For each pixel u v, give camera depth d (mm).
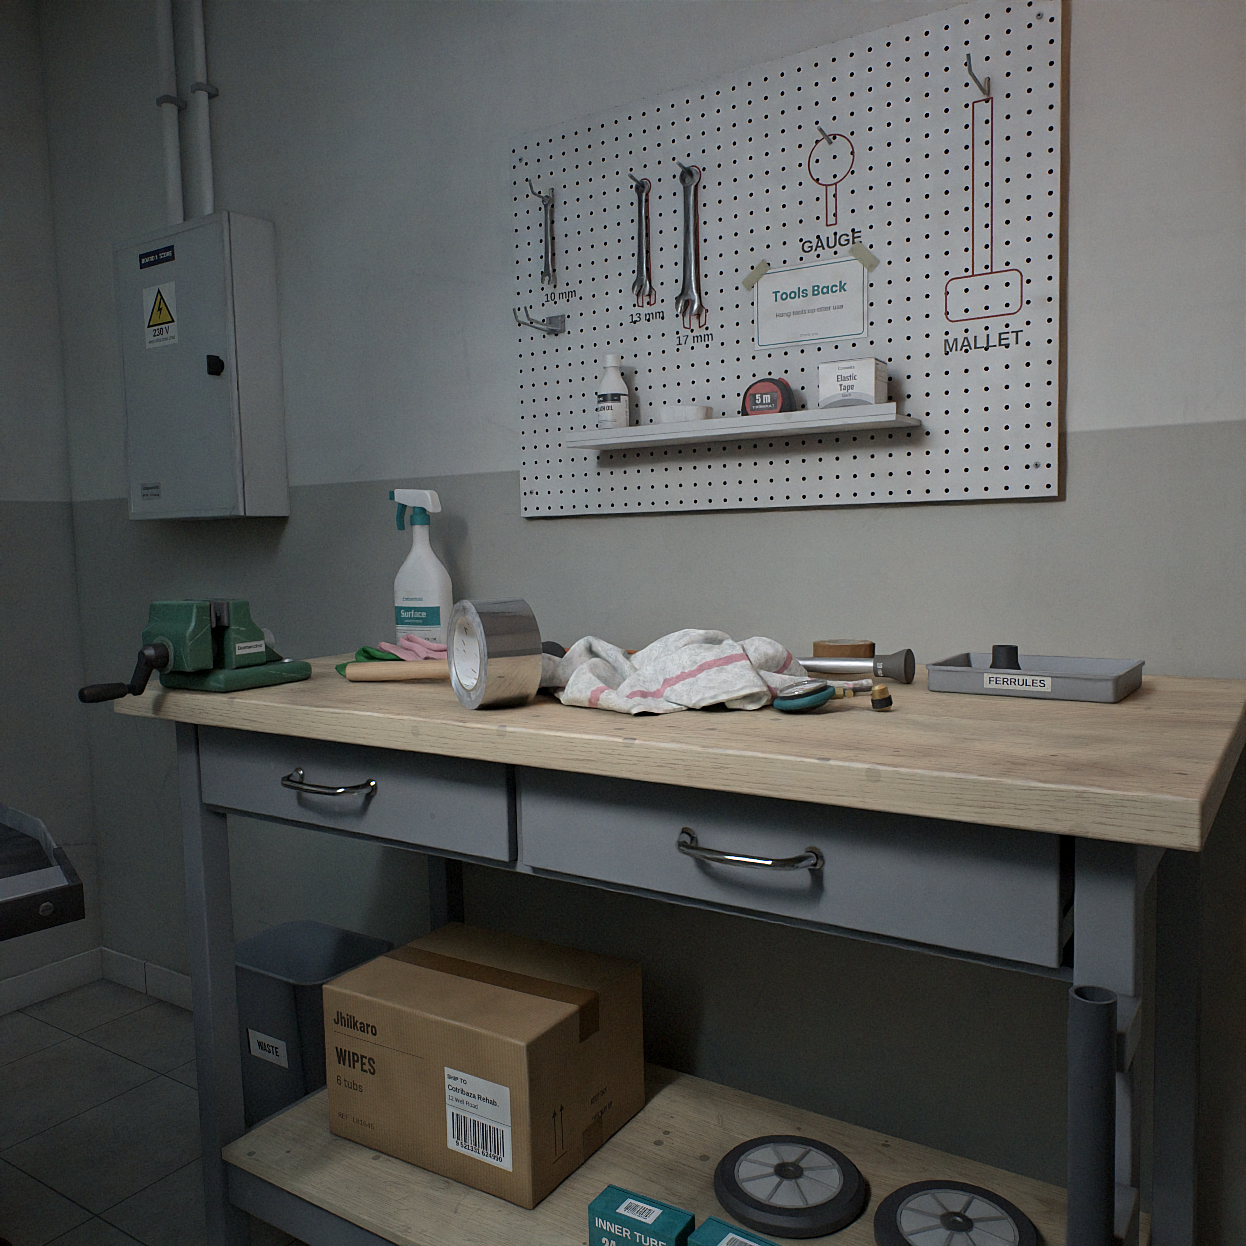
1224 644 1253
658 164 1594
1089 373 1310
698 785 931
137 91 2319
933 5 1376
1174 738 910
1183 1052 1219
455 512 1907
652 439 1526
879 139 1407
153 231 2136
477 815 1156
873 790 841
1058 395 1312
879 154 1409
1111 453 1303
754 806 965
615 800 1051
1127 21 1255
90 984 2648
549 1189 1356
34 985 2543
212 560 2310
